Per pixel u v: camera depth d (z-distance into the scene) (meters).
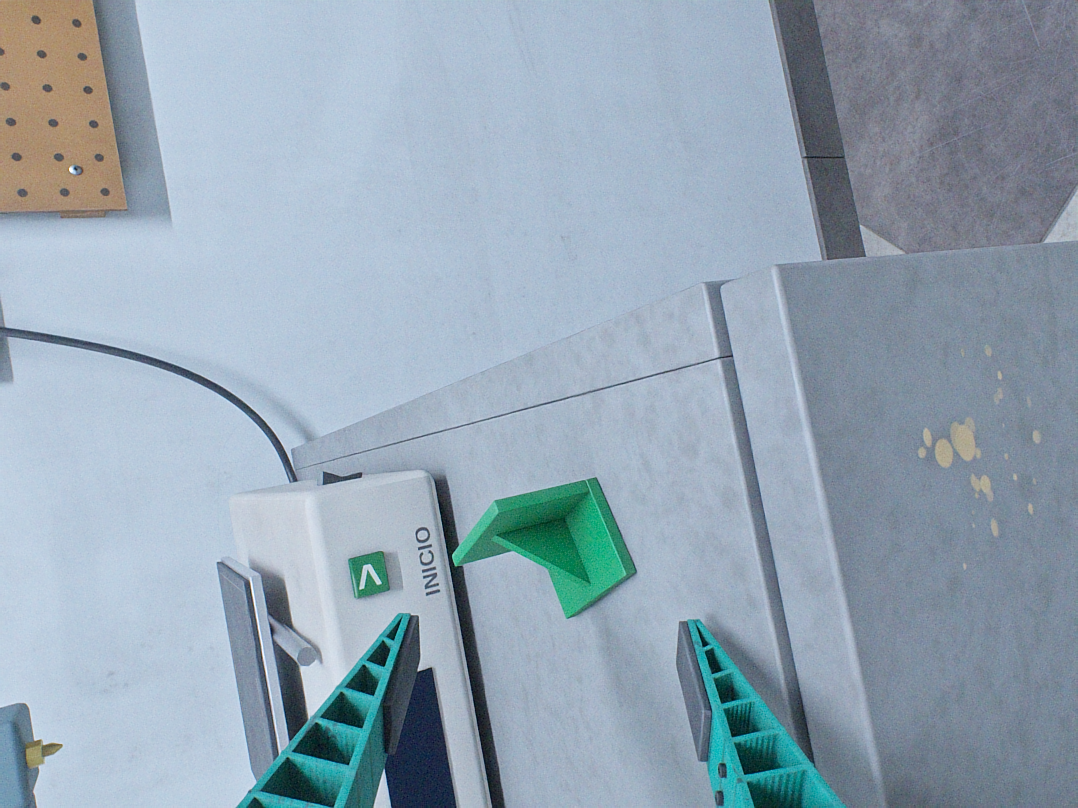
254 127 0.658
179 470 0.598
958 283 0.187
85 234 0.588
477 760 0.321
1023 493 0.189
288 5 0.686
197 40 0.645
